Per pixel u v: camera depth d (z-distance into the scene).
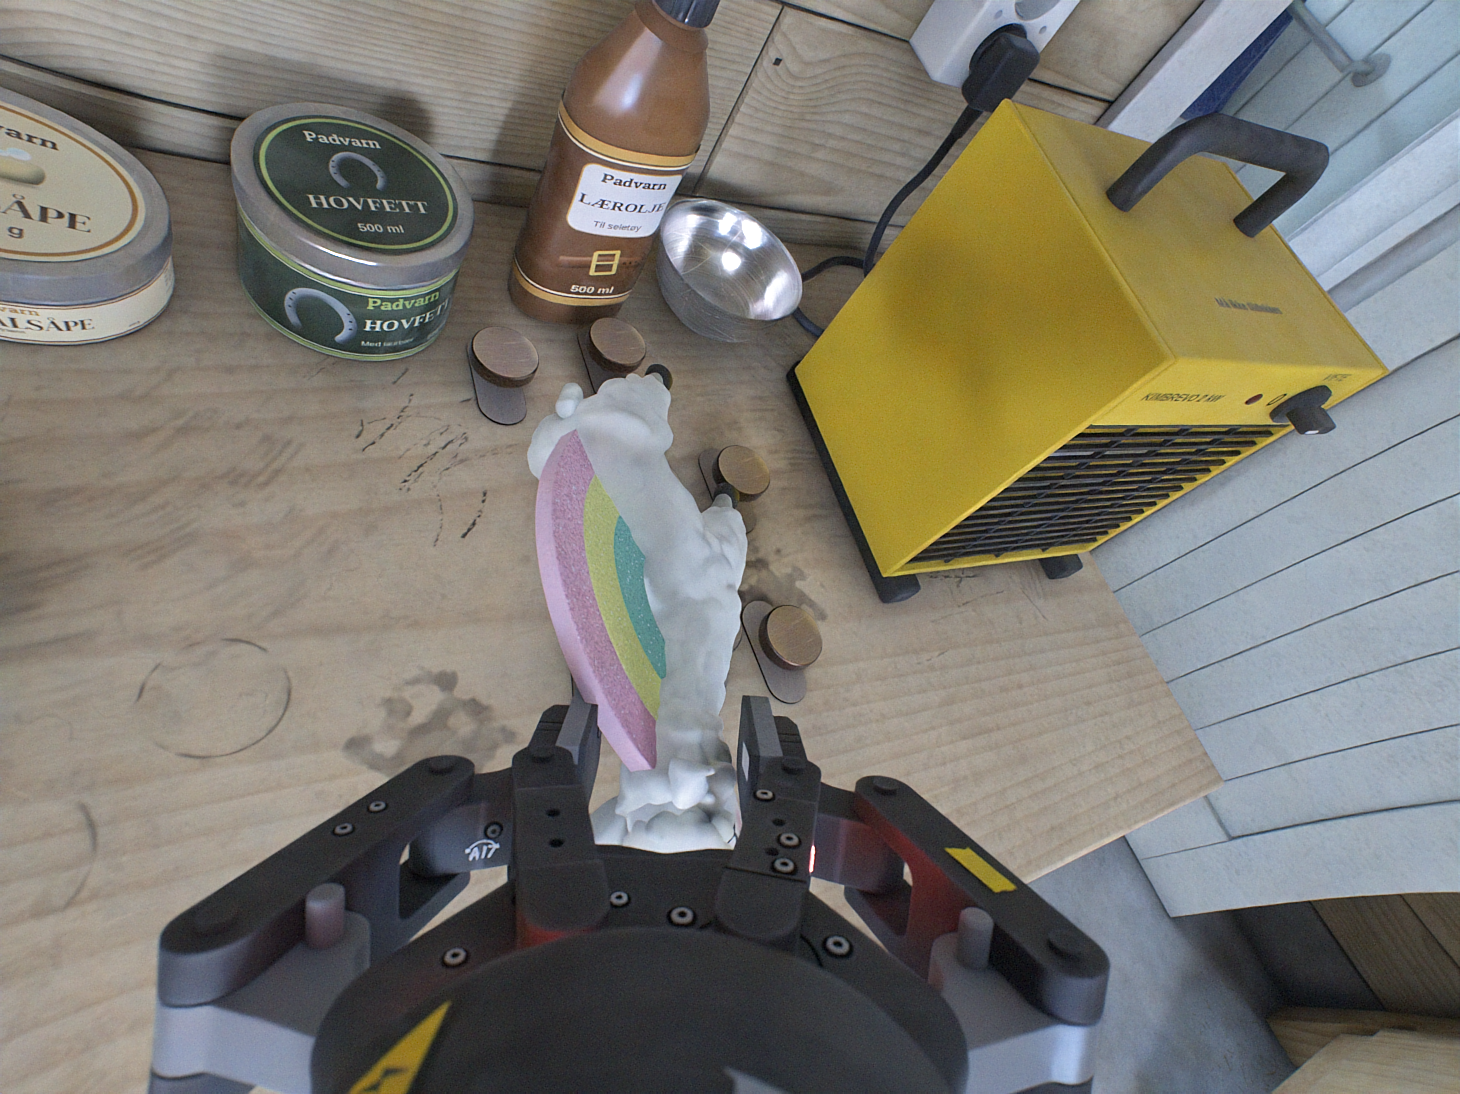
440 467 0.449
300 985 0.117
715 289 0.626
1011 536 0.550
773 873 0.126
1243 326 0.423
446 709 0.388
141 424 0.391
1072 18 0.611
